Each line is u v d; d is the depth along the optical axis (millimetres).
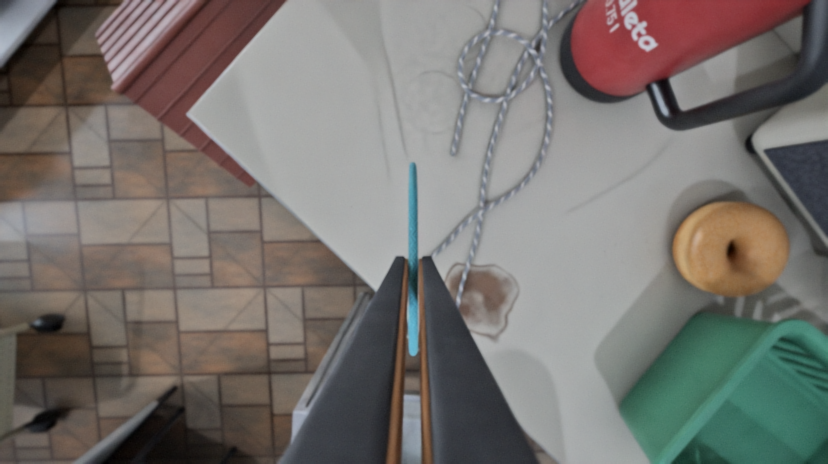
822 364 274
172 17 704
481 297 336
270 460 1309
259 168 325
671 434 272
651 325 339
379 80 318
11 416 1164
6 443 1302
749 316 338
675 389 296
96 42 1178
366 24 314
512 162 325
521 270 334
